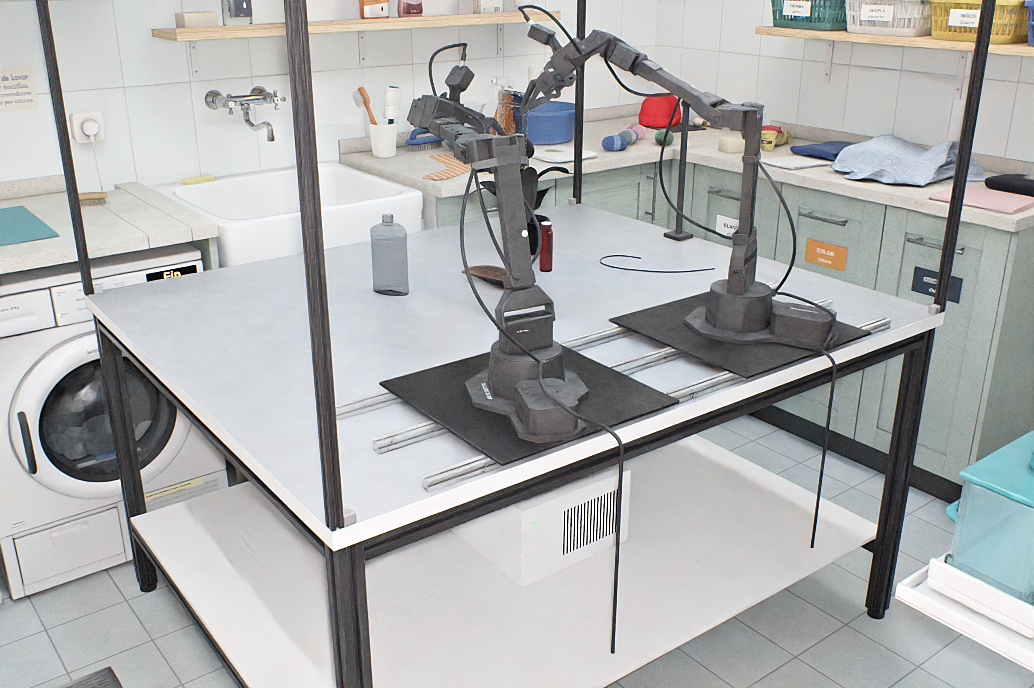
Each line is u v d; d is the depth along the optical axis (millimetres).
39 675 2311
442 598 2206
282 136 3270
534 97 2111
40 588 2584
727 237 1978
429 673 1977
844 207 3033
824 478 3174
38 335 2394
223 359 1962
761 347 1948
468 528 2387
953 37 2871
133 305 2260
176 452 2658
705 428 1834
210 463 2781
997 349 2747
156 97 2987
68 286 2399
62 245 2365
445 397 1732
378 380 1866
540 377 1623
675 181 3569
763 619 2506
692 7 3966
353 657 1485
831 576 2677
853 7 3162
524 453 1540
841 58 3486
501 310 1674
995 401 2837
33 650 2394
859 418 3163
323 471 1357
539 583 2258
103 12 2827
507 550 2260
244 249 2660
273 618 2139
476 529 2356
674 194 3588
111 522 2647
